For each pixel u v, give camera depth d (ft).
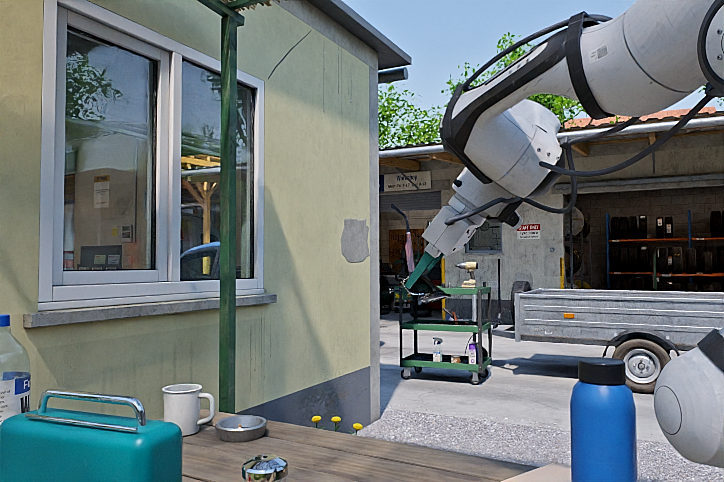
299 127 10.687
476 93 2.506
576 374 18.681
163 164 7.825
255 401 9.362
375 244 13.412
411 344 25.789
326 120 11.560
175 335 7.862
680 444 1.681
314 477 3.200
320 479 3.170
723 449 1.585
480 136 2.535
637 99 1.959
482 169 2.661
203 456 3.558
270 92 9.912
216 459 3.502
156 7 7.692
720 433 1.573
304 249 10.745
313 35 11.194
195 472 3.284
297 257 10.533
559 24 2.134
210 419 4.045
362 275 12.797
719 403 1.580
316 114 11.228
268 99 9.856
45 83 6.274
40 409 2.631
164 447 2.368
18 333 5.951
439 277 44.702
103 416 2.574
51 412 2.648
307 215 10.862
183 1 8.134
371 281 13.185
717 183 29.087
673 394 1.685
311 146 11.041
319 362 11.123
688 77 1.821
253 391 9.323
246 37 9.365
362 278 12.793
